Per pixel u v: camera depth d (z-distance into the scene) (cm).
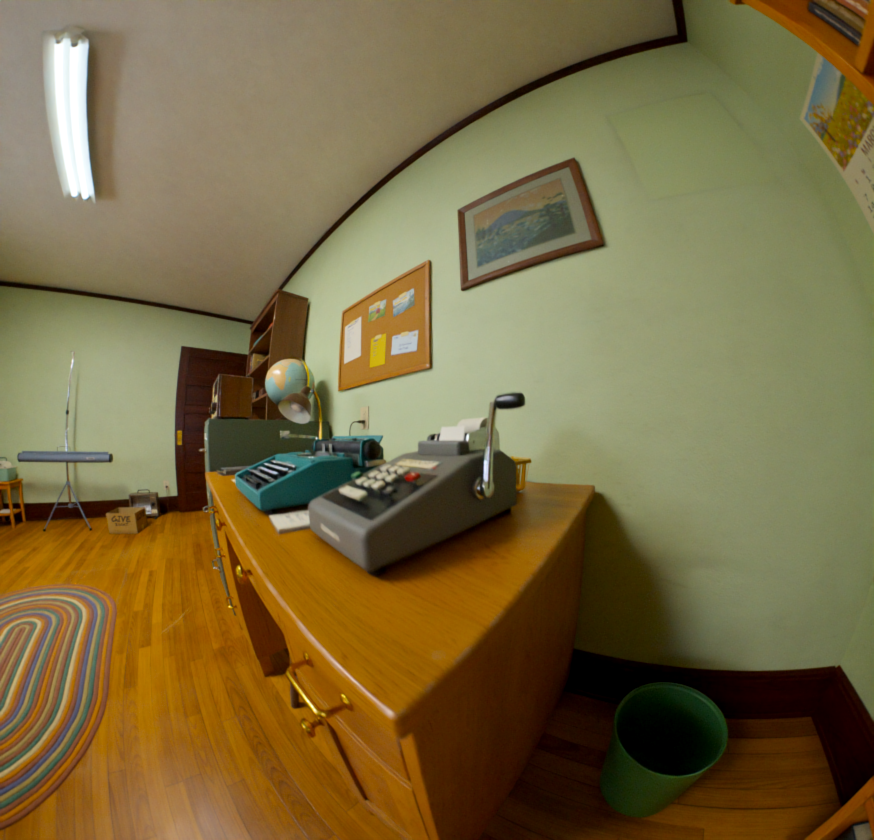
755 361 41.8
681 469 52.8
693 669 41.4
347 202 150.4
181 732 25.1
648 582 54.6
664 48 34.1
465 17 41.2
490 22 43.1
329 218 162.9
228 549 61.9
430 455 43.4
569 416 71.0
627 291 60.9
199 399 243.2
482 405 88.1
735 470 44.6
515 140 80.0
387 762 13.9
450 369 96.6
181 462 221.0
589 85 57.8
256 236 162.1
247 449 107.8
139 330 187.2
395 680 11.7
